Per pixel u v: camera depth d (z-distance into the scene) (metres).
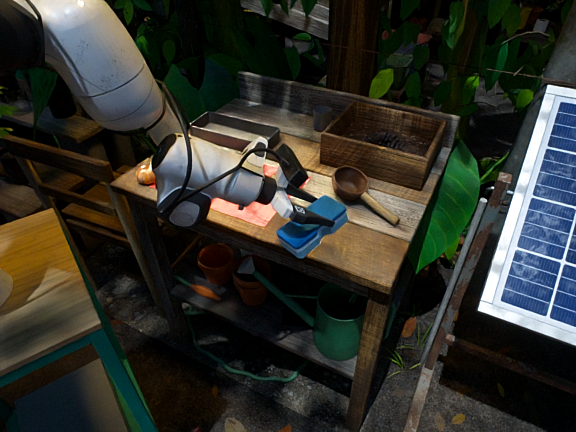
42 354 0.732
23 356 0.718
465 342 1.384
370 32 1.437
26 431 1.143
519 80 1.549
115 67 0.540
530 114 1.312
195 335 1.647
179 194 0.664
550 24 3.921
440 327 1.364
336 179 1.083
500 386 1.506
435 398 1.473
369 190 1.109
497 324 1.711
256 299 1.348
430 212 1.325
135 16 1.970
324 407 1.442
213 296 1.384
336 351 1.200
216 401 1.462
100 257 1.987
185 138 0.624
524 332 1.682
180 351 1.606
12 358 0.715
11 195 1.695
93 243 1.995
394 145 1.191
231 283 1.456
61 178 1.788
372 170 1.136
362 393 1.203
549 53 1.356
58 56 0.515
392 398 1.472
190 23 1.711
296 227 0.825
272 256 1.031
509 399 1.471
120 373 0.880
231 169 0.700
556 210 0.951
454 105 1.563
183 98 1.498
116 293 1.821
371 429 1.391
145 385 1.506
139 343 1.638
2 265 0.880
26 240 0.939
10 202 1.660
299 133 1.342
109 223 1.524
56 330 0.758
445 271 1.933
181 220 0.747
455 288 1.235
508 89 1.745
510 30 1.398
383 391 1.492
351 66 1.496
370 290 0.922
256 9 2.876
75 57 0.517
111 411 1.185
